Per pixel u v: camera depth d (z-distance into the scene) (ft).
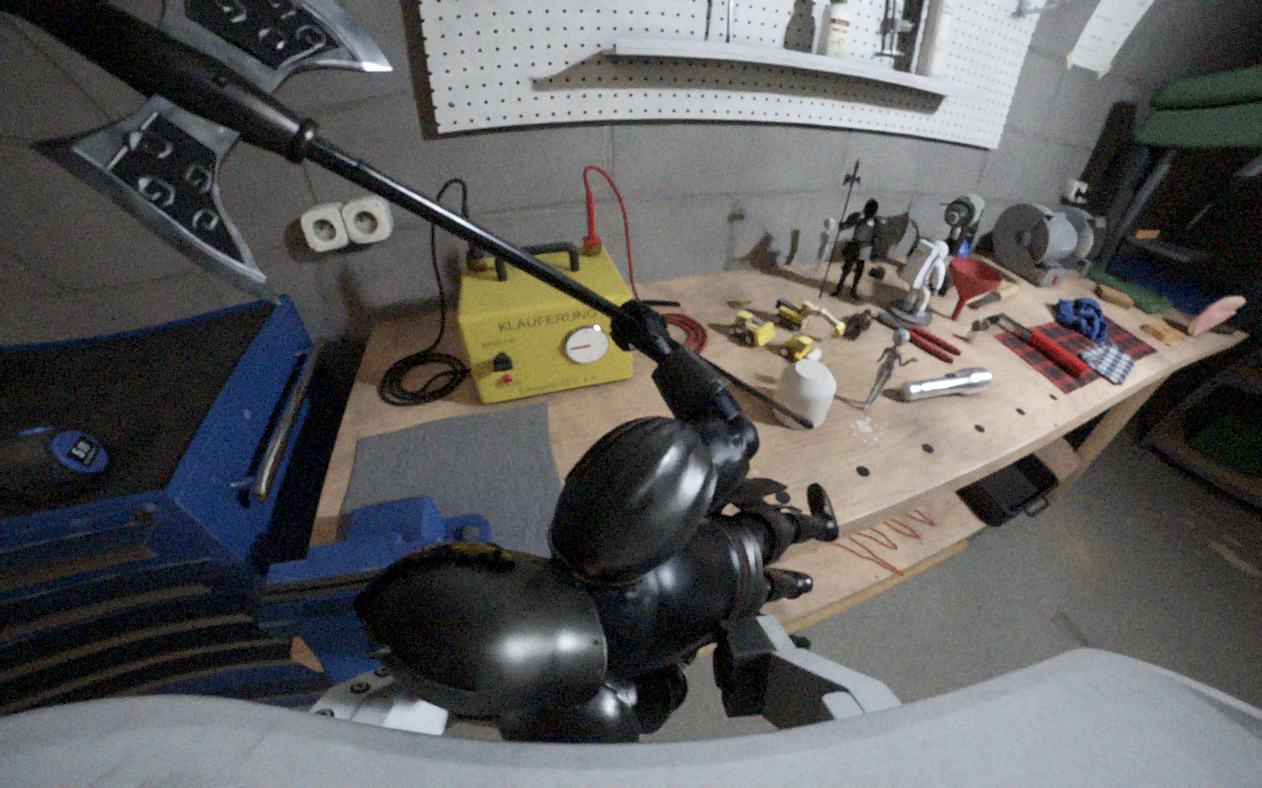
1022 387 2.119
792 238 3.066
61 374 1.596
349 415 1.837
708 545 0.317
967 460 1.709
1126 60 2.785
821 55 2.015
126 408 1.425
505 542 1.400
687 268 2.968
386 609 0.164
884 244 3.371
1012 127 2.939
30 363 1.661
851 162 2.789
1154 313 3.112
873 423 1.887
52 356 1.716
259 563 1.502
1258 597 3.583
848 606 3.681
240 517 1.457
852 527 1.550
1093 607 3.554
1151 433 5.252
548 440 1.765
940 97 2.532
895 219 3.234
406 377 2.061
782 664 0.263
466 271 1.903
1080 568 3.944
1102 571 3.871
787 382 1.776
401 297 2.458
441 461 1.657
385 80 1.726
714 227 2.823
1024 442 1.788
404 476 1.589
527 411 1.894
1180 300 3.518
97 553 1.028
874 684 0.222
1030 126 2.978
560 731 0.220
